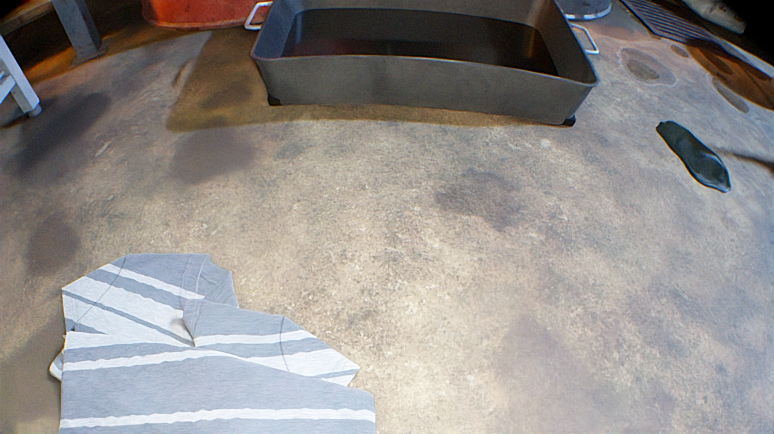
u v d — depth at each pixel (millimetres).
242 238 570
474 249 568
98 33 683
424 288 554
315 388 501
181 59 679
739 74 752
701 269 575
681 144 640
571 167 610
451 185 593
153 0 640
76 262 567
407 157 604
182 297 546
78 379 510
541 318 548
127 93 658
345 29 666
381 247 567
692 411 524
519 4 646
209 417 491
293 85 582
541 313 549
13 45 774
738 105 704
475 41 663
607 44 719
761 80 763
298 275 557
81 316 541
